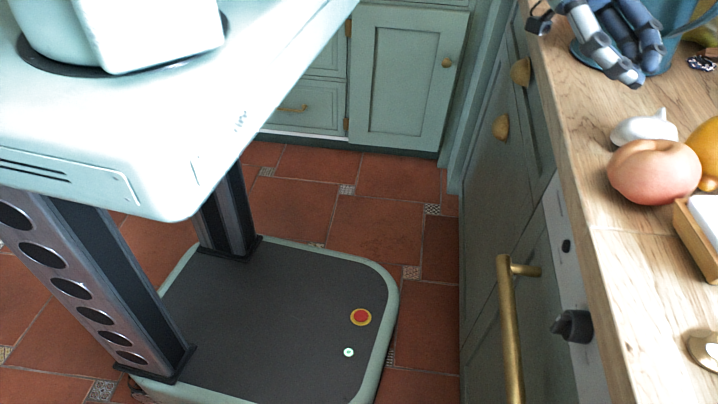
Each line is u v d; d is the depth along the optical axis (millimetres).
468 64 1507
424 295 1450
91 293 704
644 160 461
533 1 899
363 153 1934
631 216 496
